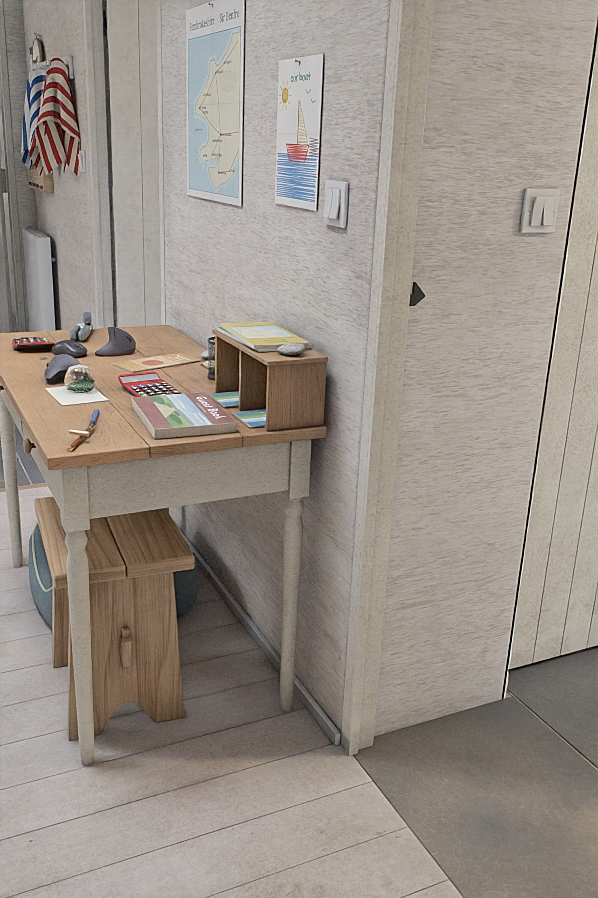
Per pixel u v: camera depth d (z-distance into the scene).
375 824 1.750
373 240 1.600
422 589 1.930
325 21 1.666
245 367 1.868
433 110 1.561
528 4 1.576
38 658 2.255
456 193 1.638
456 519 1.907
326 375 1.830
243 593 2.451
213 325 2.427
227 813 1.762
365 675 1.898
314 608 2.020
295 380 1.760
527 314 1.808
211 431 1.734
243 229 2.152
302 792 1.828
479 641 2.066
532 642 2.273
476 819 1.774
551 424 2.050
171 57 2.493
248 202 2.104
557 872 1.653
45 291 4.440
